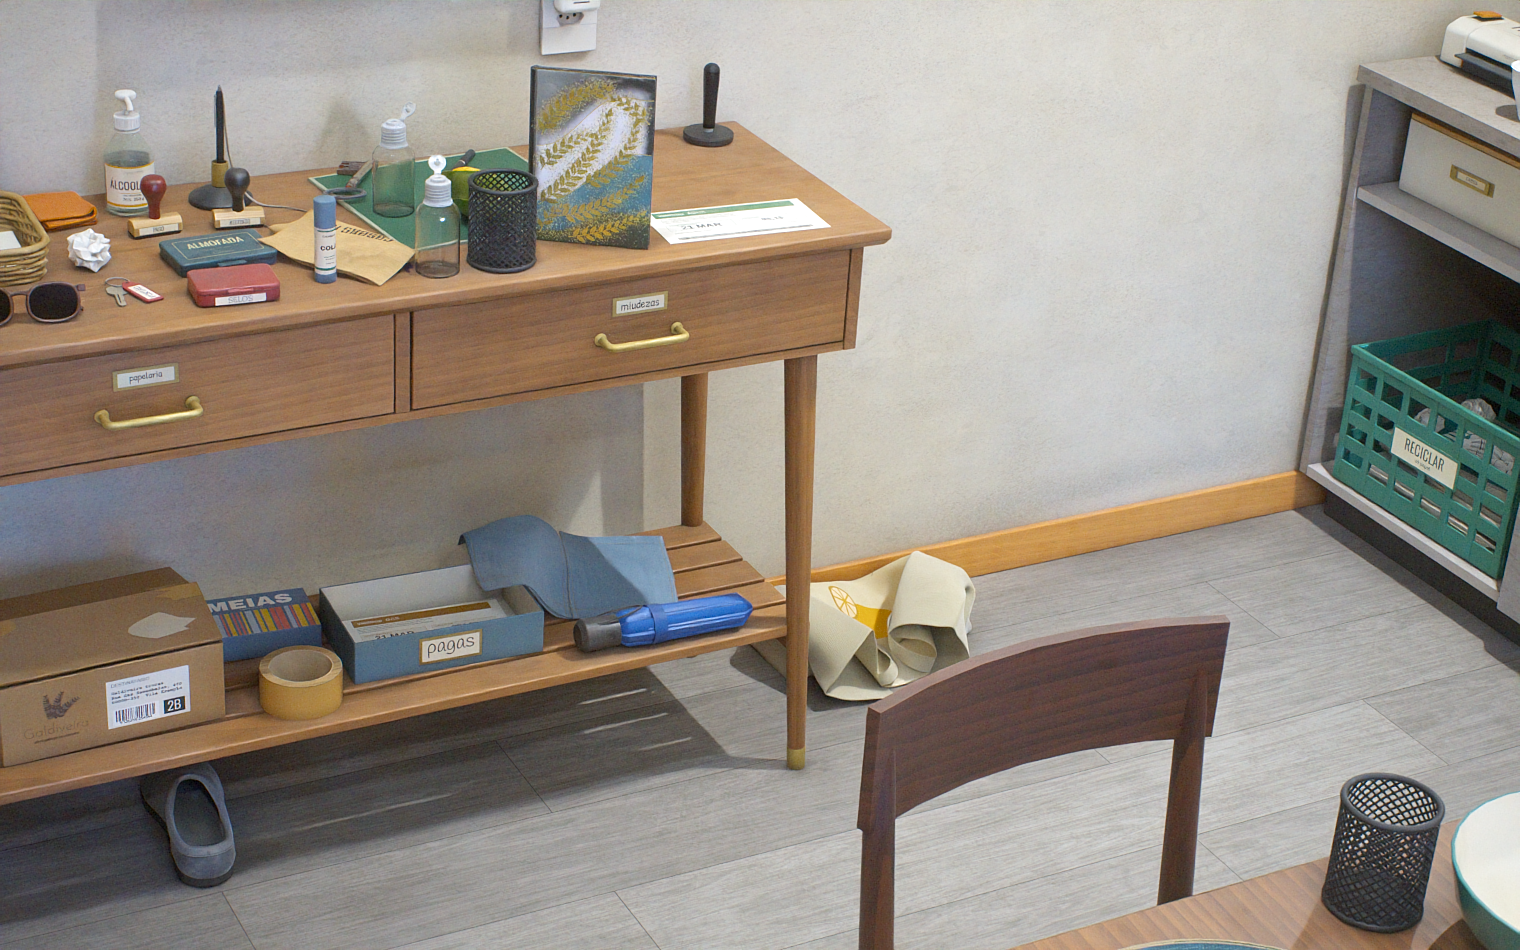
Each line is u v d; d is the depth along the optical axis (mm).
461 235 3114
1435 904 2119
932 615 3783
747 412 3784
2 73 3055
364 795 3480
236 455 3419
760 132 3588
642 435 3714
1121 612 4052
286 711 3217
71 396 2834
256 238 3030
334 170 3290
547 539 3548
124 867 3305
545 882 3333
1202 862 3465
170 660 3143
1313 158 4096
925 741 2299
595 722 3676
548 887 3324
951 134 3743
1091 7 3764
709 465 3793
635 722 3682
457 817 3449
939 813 3528
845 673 3790
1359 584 4182
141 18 3106
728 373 3738
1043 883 3400
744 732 3677
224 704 3210
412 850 3376
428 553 3627
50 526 3336
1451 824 2224
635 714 3701
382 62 3277
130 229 3051
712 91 3441
